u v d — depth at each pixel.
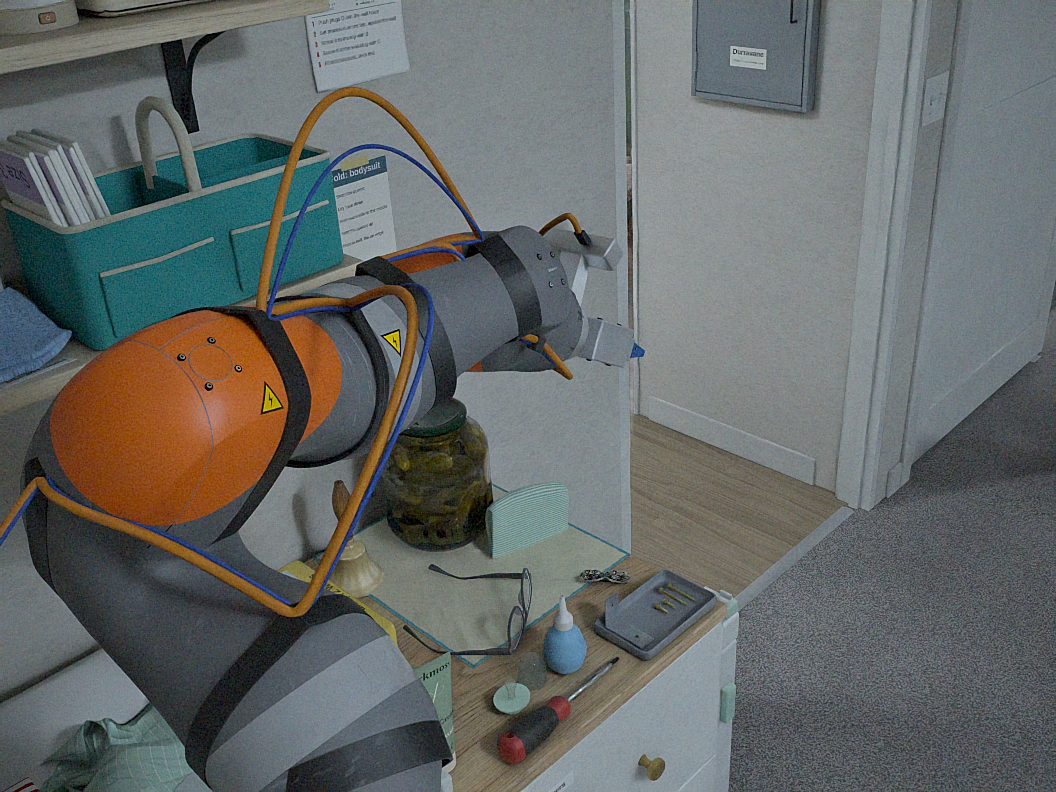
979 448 3.250
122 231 0.983
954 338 3.133
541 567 1.435
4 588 1.188
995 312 3.324
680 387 3.374
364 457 1.529
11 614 1.204
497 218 1.576
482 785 1.113
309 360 0.687
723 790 2.052
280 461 0.672
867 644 2.517
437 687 1.088
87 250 0.965
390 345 0.795
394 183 1.417
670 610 1.339
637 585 1.391
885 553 2.821
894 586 2.699
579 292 1.095
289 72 1.252
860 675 2.428
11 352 0.982
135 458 0.593
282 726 0.576
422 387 0.829
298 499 1.463
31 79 1.046
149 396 0.594
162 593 0.644
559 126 1.612
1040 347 3.751
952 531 2.888
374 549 1.492
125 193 1.134
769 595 2.697
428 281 0.856
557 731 1.174
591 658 1.274
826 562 2.802
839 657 2.484
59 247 0.969
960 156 2.752
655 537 2.943
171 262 1.024
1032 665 2.422
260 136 1.212
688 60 2.881
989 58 2.720
